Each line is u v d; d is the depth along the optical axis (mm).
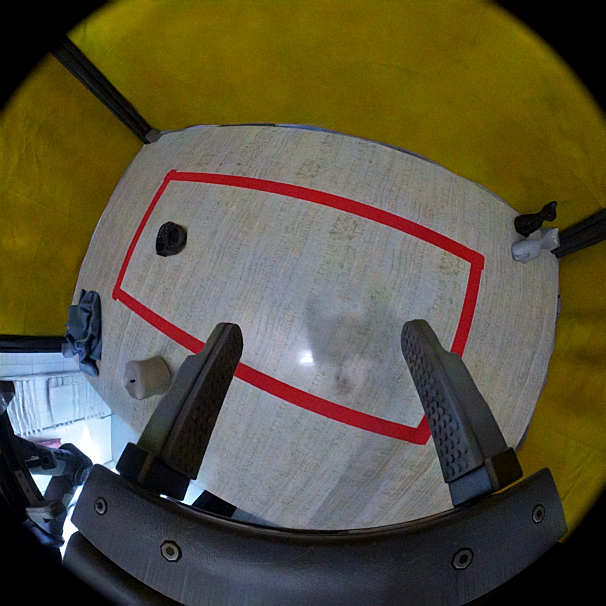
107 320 370
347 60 172
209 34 131
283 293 315
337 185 327
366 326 292
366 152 329
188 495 997
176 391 61
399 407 269
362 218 313
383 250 302
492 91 104
